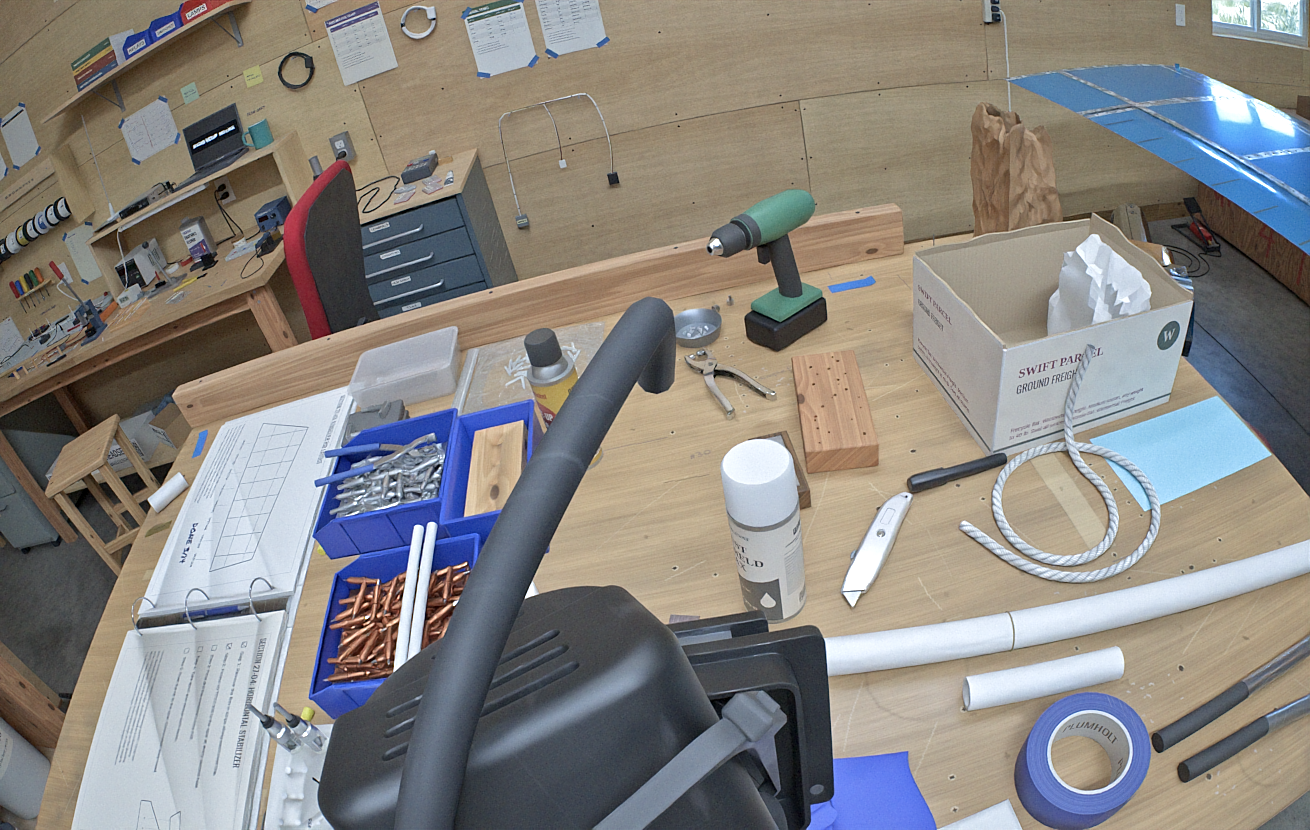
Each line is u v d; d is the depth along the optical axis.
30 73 1.817
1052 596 0.642
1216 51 2.347
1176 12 2.234
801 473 0.819
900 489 0.806
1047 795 0.446
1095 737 0.505
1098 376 0.753
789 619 0.701
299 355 1.214
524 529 0.079
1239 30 2.336
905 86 2.500
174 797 0.589
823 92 2.501
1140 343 0.732
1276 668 0.462
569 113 2.463
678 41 2.333
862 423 0.852
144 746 0.648
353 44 2.157
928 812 0.496
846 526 0.781
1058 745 0.517
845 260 1.231
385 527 0.866
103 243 2.263
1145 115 1.264
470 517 0.786
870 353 1.020
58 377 2.112
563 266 2.853
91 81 1.794
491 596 0.074
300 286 1.390
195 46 2.007
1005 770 0.516
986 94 2.530
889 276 1.180
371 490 0.928
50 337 2.311
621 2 2.218
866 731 0.585
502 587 0.075
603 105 2.459
